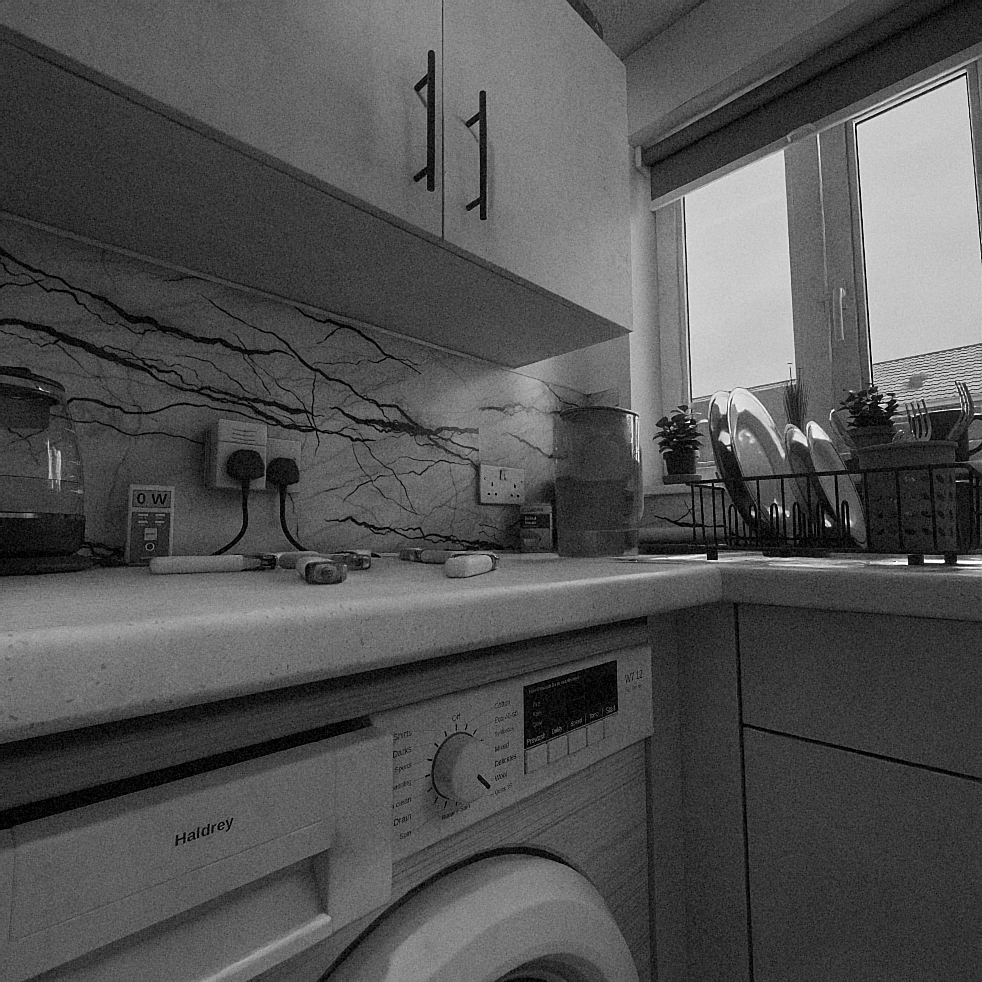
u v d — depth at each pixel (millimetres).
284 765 303
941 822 506
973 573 495
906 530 650
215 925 287
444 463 1159
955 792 501
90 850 239
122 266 770
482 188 765
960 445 973
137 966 261
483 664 452
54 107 520
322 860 322
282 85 602
